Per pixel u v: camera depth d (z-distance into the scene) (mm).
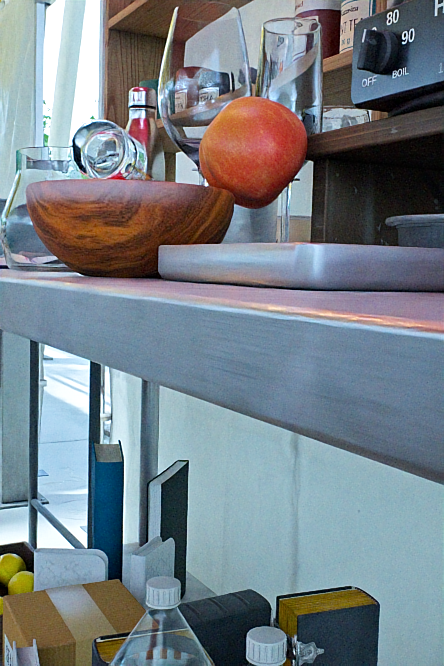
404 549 1273
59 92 6455
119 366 327
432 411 168
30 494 2157
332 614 951
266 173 579
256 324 230
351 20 939
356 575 1378
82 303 366
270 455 1633
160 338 290
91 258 542
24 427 2639
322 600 989
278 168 580
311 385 206
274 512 1629
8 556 1417
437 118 499
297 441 1528
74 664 933
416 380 172
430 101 506
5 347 2586
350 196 632
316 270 363
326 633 950
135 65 1553
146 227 521
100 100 2309
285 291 345
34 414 2138
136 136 1152
